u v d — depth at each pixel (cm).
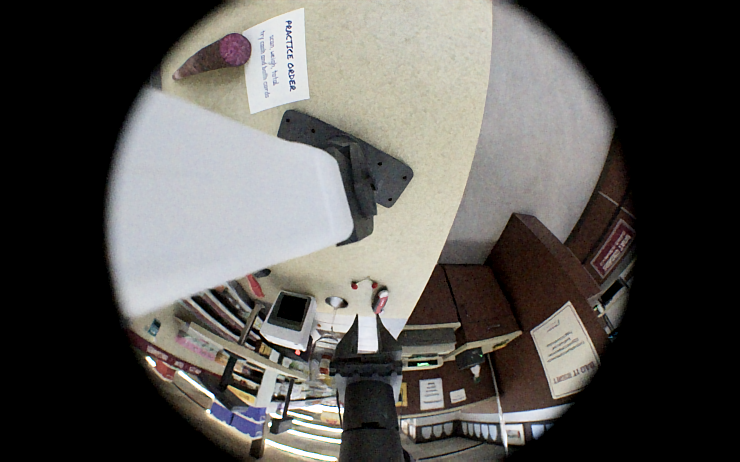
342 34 12.1
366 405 10.5
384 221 28.2
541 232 94.5
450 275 135.6
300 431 380.0
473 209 120.1
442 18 9.7
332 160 9.0
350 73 15.4
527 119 72.9
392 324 54.0
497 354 102.5
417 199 25.4
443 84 15.4
